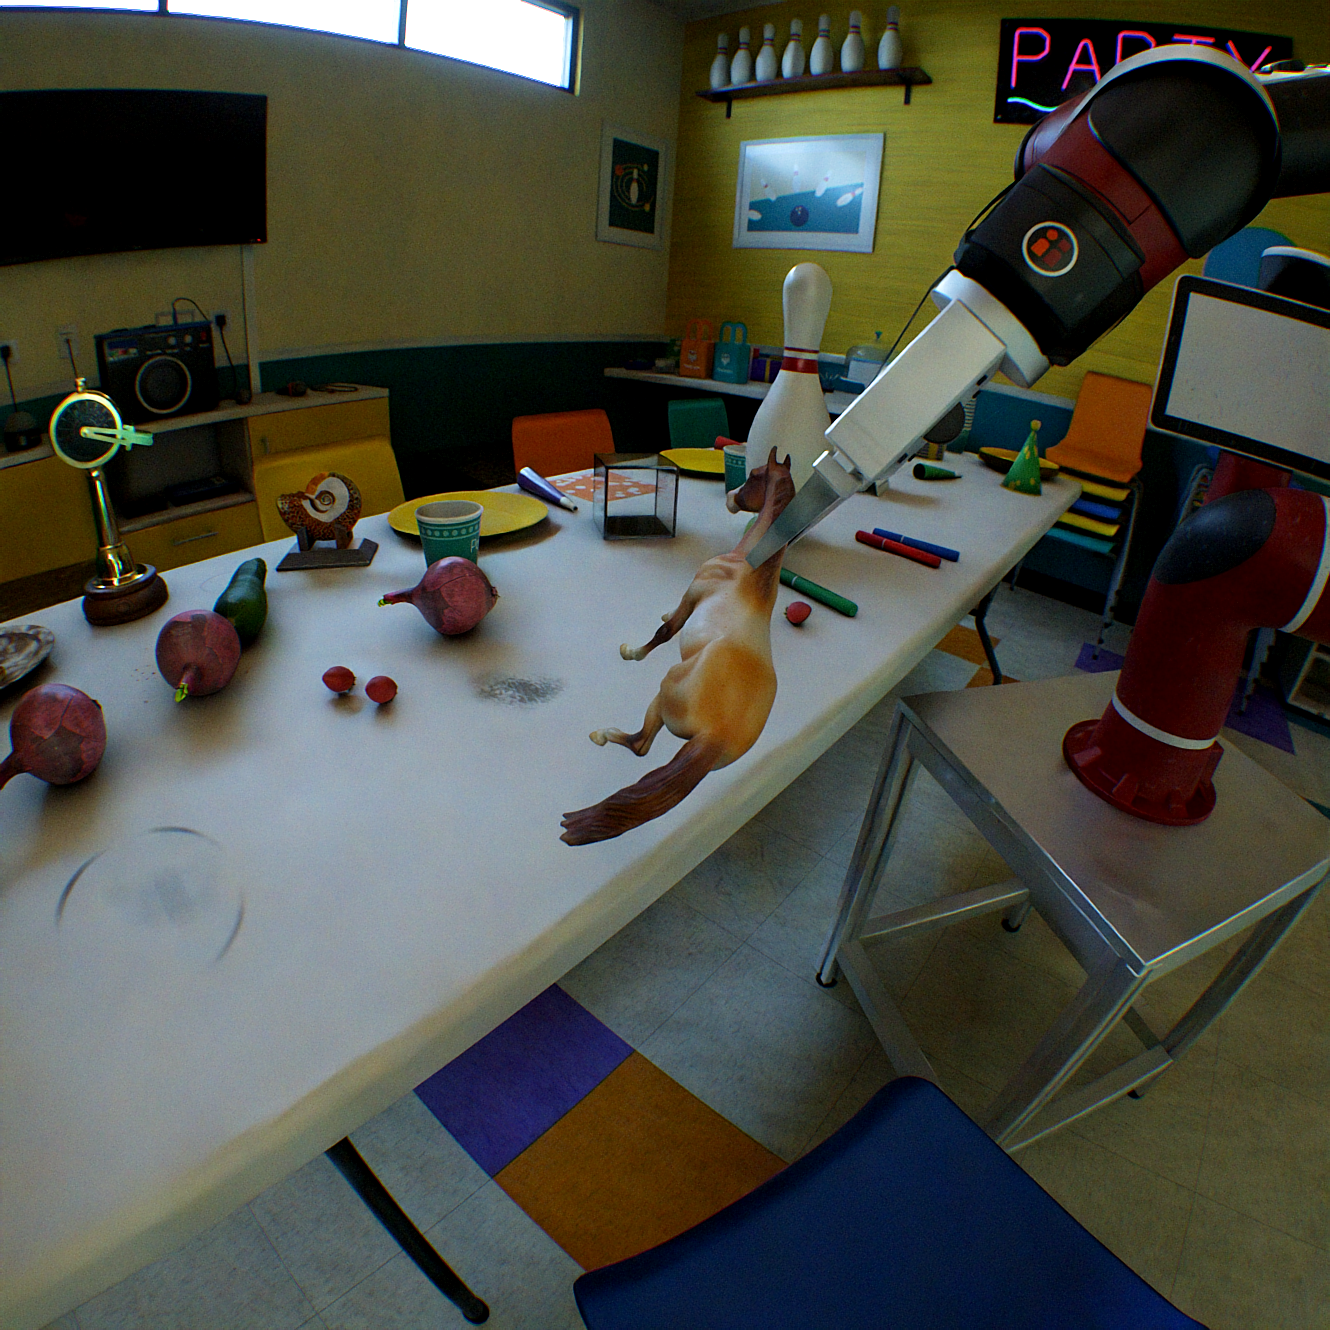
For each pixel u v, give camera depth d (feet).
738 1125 2.823
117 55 4.370
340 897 1.093
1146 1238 2.081
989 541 3.392
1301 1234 1.851
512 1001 1.032
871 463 0.943
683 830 1.346
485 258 9.199
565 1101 2.886
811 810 5.028
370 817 1.288
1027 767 2.345
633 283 11.677
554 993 3.463
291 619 2.050
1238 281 6.371
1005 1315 1.087
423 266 8.498
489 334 9.808
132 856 1.082
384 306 8.310
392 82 6.897
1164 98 0.632
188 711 1.538
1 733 1.331
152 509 6.044
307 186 6.775
